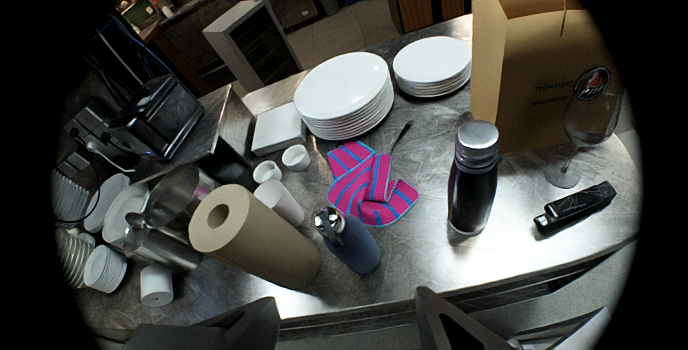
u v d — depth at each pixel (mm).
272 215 408
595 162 453
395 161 616
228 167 819
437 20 2263
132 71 703
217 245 334
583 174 451
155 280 580
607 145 459
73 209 916
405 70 695
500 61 368
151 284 570
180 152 652
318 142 741
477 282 425
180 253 592
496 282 417
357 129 653
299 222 602
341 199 592
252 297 548
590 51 325
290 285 494
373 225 540
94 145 870
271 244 392
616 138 458
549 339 612
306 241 506
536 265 405
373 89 637
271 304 111
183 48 3371
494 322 1082
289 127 763
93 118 784
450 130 611
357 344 1222
